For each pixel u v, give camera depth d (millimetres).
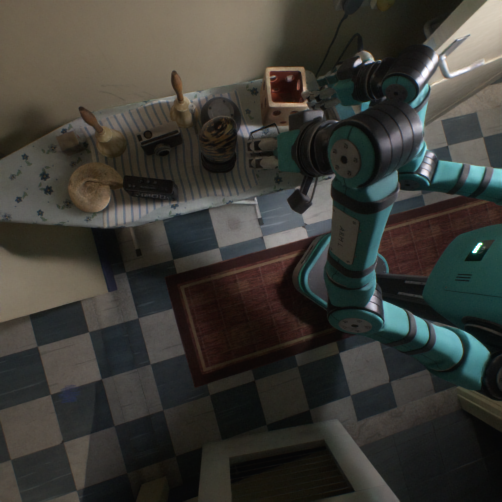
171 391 1553
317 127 285
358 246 314
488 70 984
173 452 1545
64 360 1494
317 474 1390
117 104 818
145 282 1554
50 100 731
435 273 691
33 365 1475
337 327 465
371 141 217
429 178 634
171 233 1579
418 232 1754
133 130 710
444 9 786
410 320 461
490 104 1841
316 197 1686
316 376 1652
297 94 704
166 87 801
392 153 220
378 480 1187
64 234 1155
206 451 1484
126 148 707
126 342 1533
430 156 630
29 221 677
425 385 1732
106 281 1431
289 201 352
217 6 590
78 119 696
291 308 1644
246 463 1575
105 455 1503
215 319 1590
